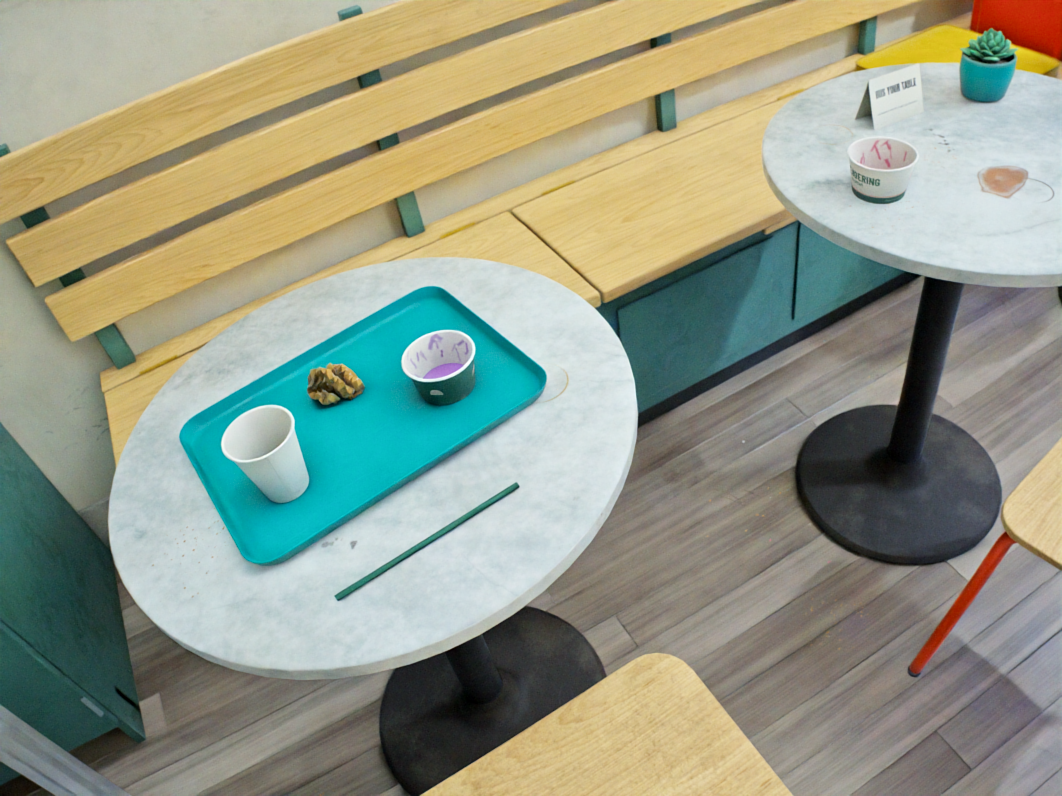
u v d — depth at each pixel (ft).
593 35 5.226
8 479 4.654
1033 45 6.106
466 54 4.904
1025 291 6.361
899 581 4.774
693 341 5.545
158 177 4.441
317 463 2.775
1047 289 6.336
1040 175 3.329
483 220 5.596
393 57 4.695
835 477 5.287
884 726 4.177
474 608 2.293
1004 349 5.951
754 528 5.229
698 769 2.804
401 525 2.547
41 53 3.951
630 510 5.497
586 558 5.283
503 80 5.122
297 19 4.503
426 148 5.154
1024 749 3.935
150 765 4.675
